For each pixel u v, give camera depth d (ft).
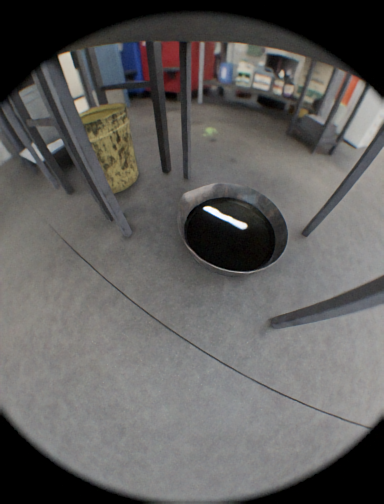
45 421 0.983
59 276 1.799
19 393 1.069
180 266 1.895
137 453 0.968
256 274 1.858
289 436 1.025
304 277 1.839
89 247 2.003
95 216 2.255
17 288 1.684
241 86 4.171
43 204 2.450
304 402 1.185
